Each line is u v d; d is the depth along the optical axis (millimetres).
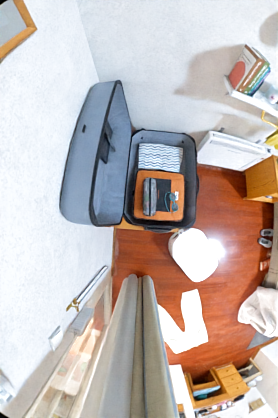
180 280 1320
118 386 191
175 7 120
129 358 334
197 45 275
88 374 497
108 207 789
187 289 1310
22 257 238
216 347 1213
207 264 1270
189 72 426
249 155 905
